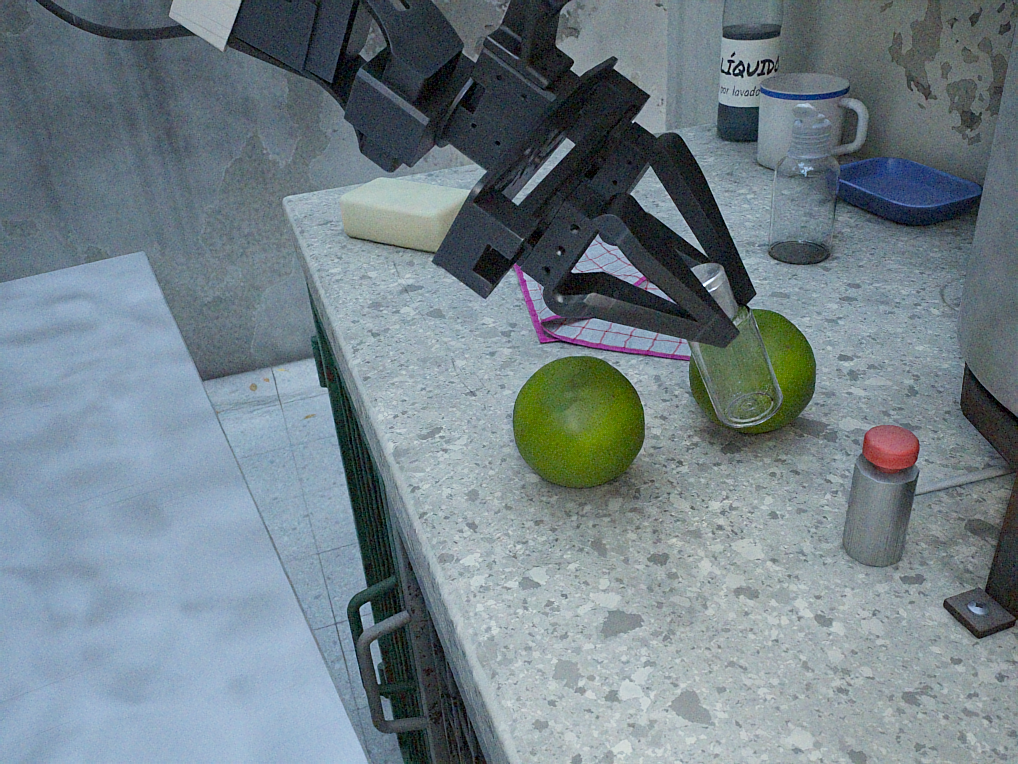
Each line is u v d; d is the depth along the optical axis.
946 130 0.837
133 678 0.402
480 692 0.397
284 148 2.182
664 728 0.367
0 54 1.903
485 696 0.392
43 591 0.454
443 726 0.739
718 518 0.475
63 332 0.707
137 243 2.174
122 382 0.633
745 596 0.426
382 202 0.811
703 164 0.965
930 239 0.760
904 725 0.361
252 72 2.079
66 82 1.966
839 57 0.953
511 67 0.349
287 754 0.363
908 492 0.415
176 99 2.054
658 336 0.644
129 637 0.423
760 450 0.523
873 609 0.414
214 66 2.047
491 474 0.521
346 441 1.027
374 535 1.037
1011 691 0.371
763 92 0.907
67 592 0.453
